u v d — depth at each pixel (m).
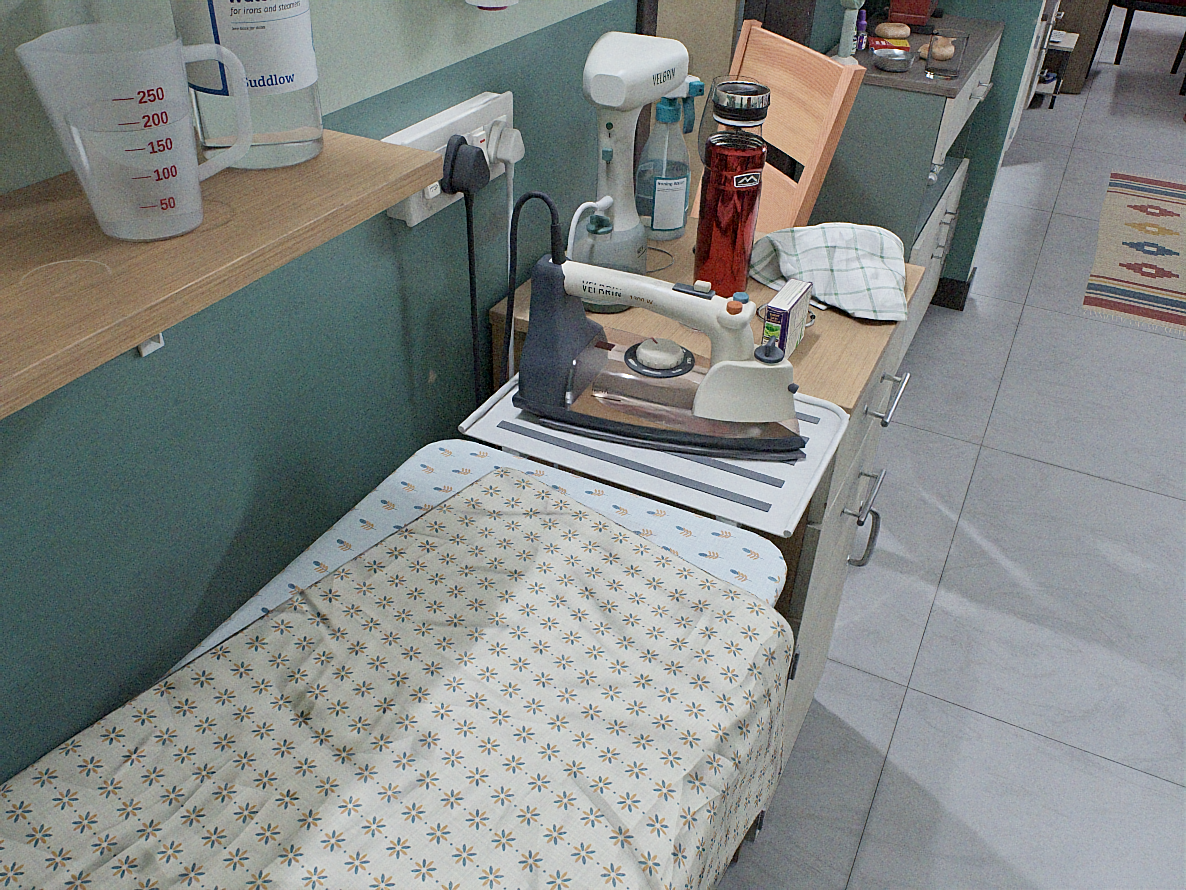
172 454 0.817
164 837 0.592
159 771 0.629
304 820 0.605
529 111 1.188
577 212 1.110
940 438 2.559
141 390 0.769
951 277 3.115
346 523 0.839
